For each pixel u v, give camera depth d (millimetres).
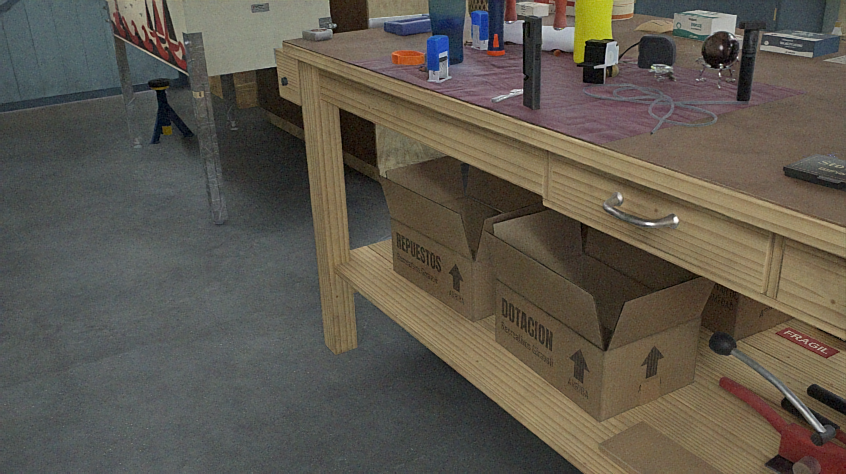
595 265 1730
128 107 4031
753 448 1364
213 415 1951
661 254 1076
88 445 1859
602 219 1151
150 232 3039
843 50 1583
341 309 2146
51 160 3932
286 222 3087
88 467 1787
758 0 3578
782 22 3536
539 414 1471
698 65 1498
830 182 882
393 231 1991
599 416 1436
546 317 1515
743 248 951
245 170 3690
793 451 1309
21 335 2344
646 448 1336
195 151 3993
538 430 1435
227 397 2019
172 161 3853
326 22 3056
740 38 1641
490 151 1360
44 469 1785
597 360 1402
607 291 1714
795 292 904
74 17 4886
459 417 1912
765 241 922
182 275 2682
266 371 2124
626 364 1423
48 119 4681
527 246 1677
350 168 3667
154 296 2547
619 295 1681
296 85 1948
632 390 1457
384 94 1632
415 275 1954
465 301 1791
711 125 1128
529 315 1567
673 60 1441
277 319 2383
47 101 4943
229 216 3165
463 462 1761
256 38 2931
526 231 1670
